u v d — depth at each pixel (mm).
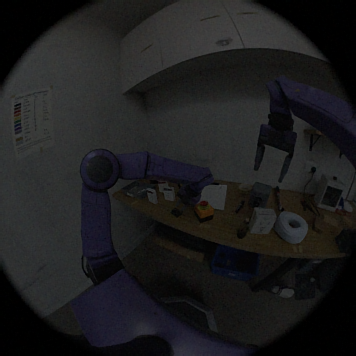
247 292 474
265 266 624
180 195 471
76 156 580
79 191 623
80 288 481
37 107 258
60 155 481
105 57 487
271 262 630
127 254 1015
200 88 664
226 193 682
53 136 413
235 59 378
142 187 912
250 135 620
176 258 966
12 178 196
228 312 368
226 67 485
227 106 626
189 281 714
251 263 680
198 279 720
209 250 956
